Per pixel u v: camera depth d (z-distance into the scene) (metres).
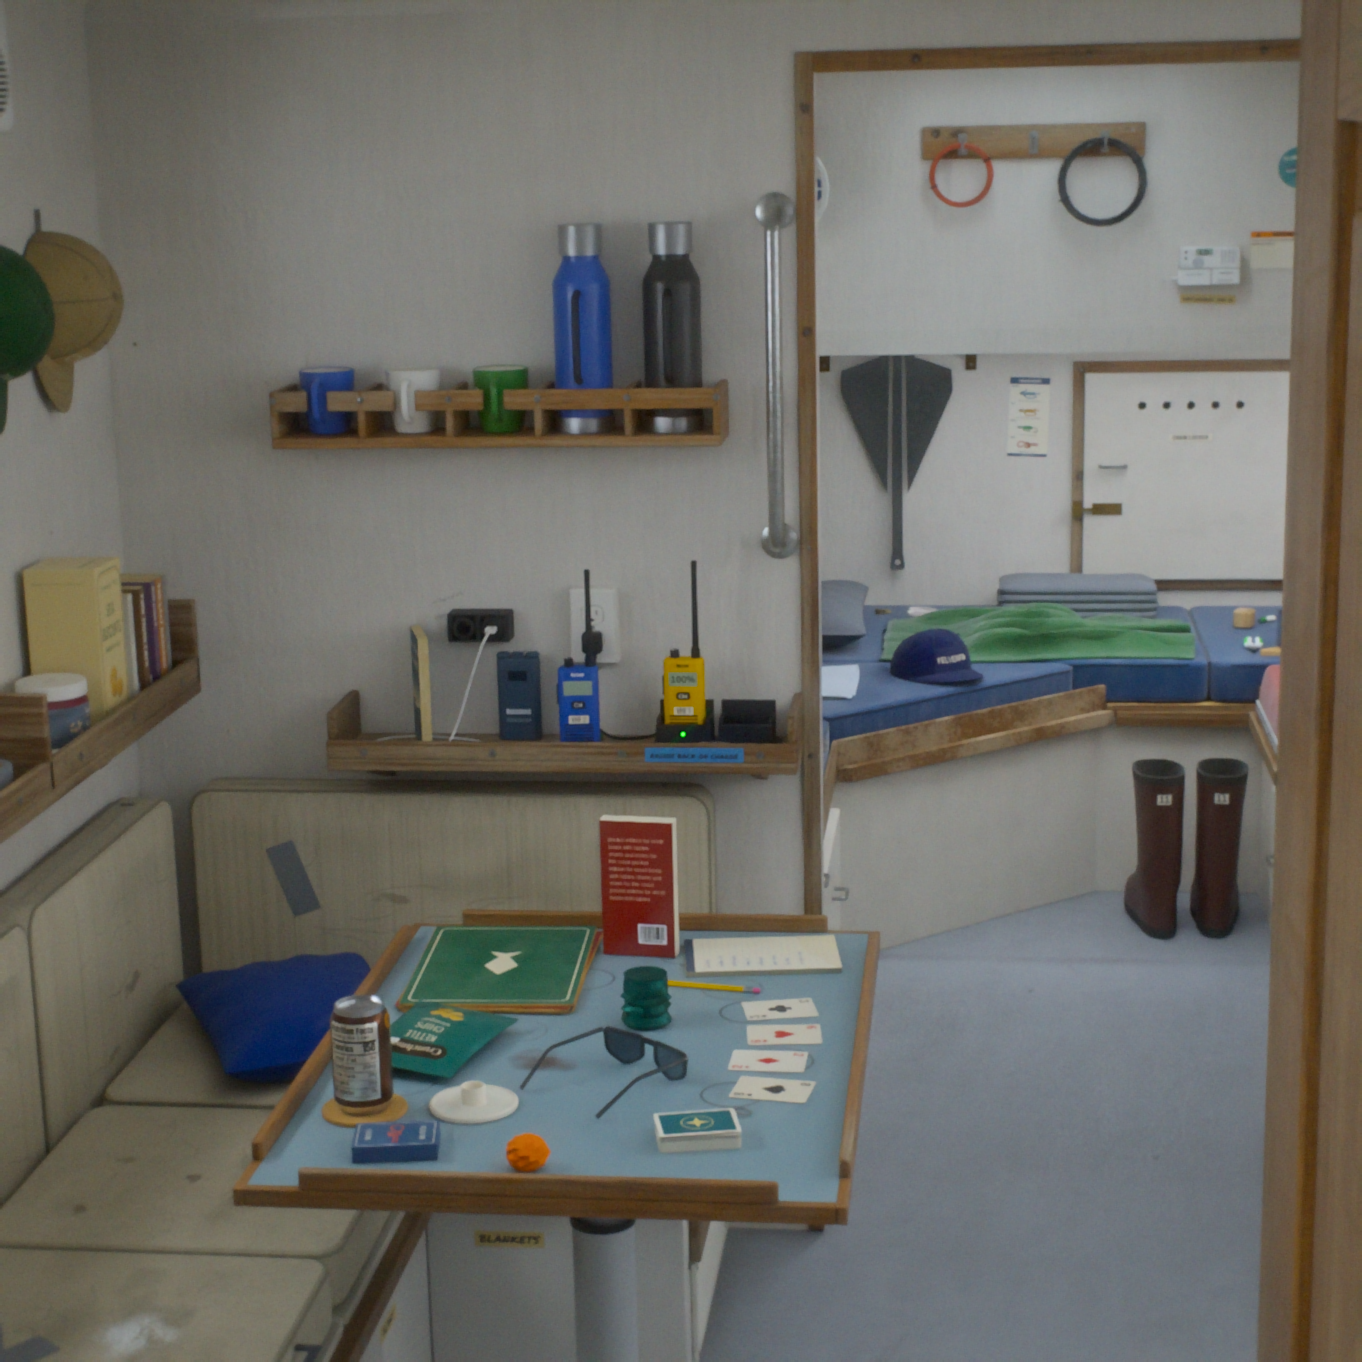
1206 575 6.271
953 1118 4.513
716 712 3.900
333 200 3.789
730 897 3.966
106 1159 3.322
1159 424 6.200
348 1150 2.669
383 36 3.724
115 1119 3.455
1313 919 1.163
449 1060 2.860
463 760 3.790
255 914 3.970
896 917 5.426
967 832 5.508
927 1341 3.705
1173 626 5.744
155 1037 3.769
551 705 3.929
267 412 3.877
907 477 6.312
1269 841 5.507
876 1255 3.984
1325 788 1.148
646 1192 2.525
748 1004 3.070
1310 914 1.163
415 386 3.742
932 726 5.377
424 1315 3.515
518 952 3.246
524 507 3.862
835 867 5.069
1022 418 6.269
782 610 3.850
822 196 5.026
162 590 3.784
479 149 3.745
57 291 3.524
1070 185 4.963
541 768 3.776
